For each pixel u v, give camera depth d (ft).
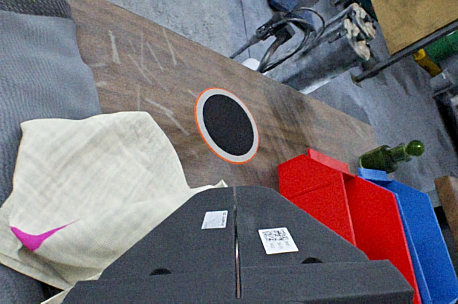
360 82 10.390
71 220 0.634
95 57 0.911
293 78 4.247
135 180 0.755
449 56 17.065
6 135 0.627
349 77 9.920
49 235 0.524
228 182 1.082
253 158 1.209
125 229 0.522
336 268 0.260
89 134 0.677
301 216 0.397
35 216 0.580
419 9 9.077
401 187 1.658
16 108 0.651
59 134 0.637
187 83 1.116
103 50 0.937
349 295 0.229
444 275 1.490
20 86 0.668
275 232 0.359
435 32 8.926
